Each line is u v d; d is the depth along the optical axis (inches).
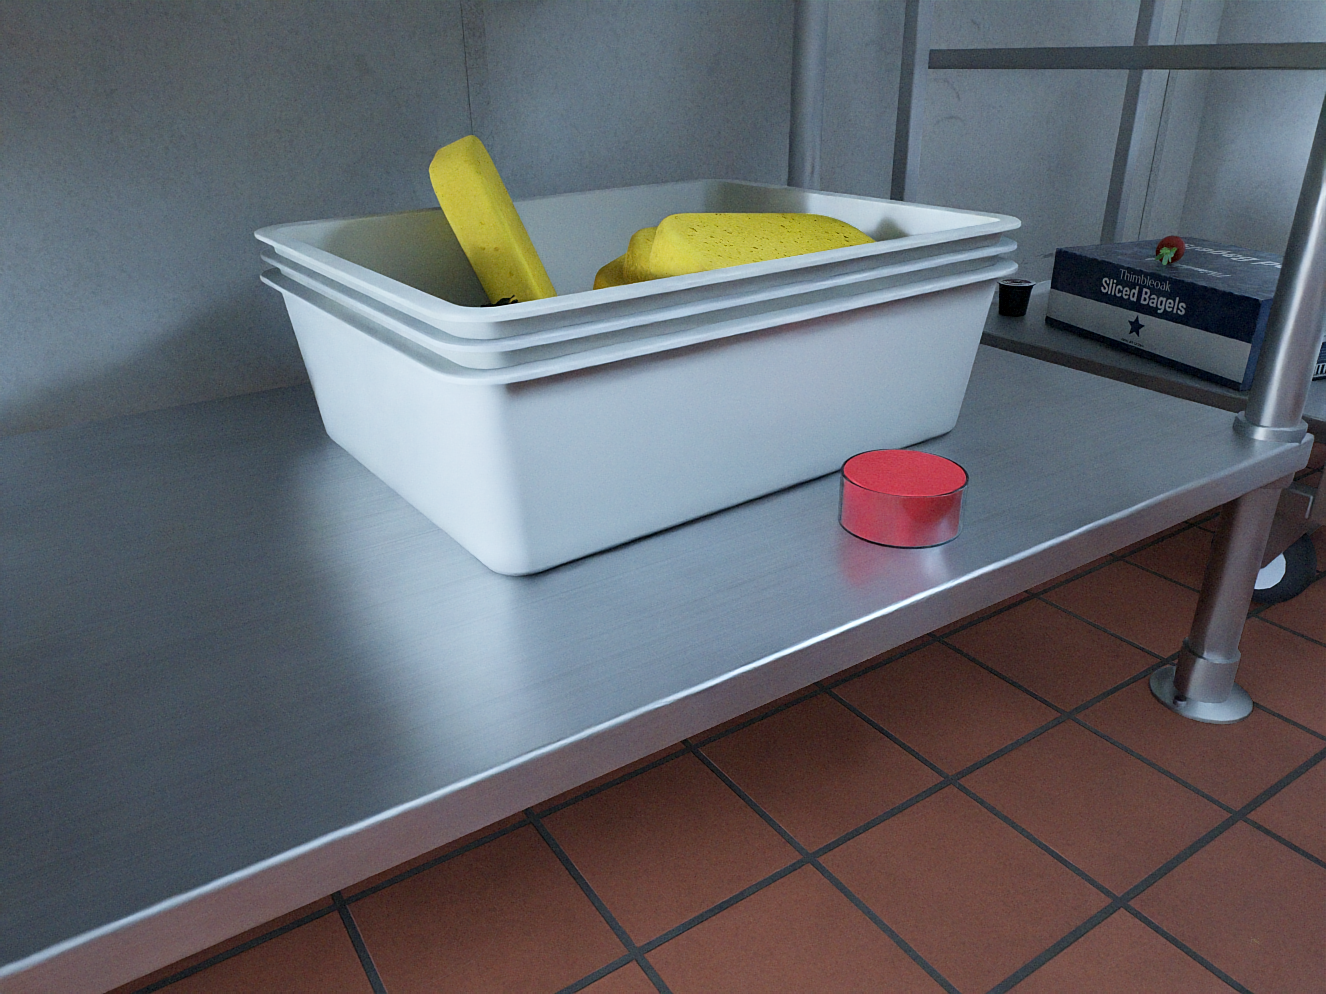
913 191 49.45
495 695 18.62
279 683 19.10
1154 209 66.53
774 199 35.70
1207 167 66.26
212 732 17.74
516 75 39.45
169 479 28.53
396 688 18.88
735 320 23.09
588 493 22.60
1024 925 25.78
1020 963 24.72
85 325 34.18
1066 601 40.78
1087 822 29.16
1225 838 28.48
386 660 19.76
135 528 25.57
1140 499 26.15
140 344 35.33
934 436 30.21
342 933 25.92
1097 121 60.11
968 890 26.89
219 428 32.42
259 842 15.22
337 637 20.58
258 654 20.04
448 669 19.44
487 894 27.05
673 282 21.14
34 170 31.87
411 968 24.89
